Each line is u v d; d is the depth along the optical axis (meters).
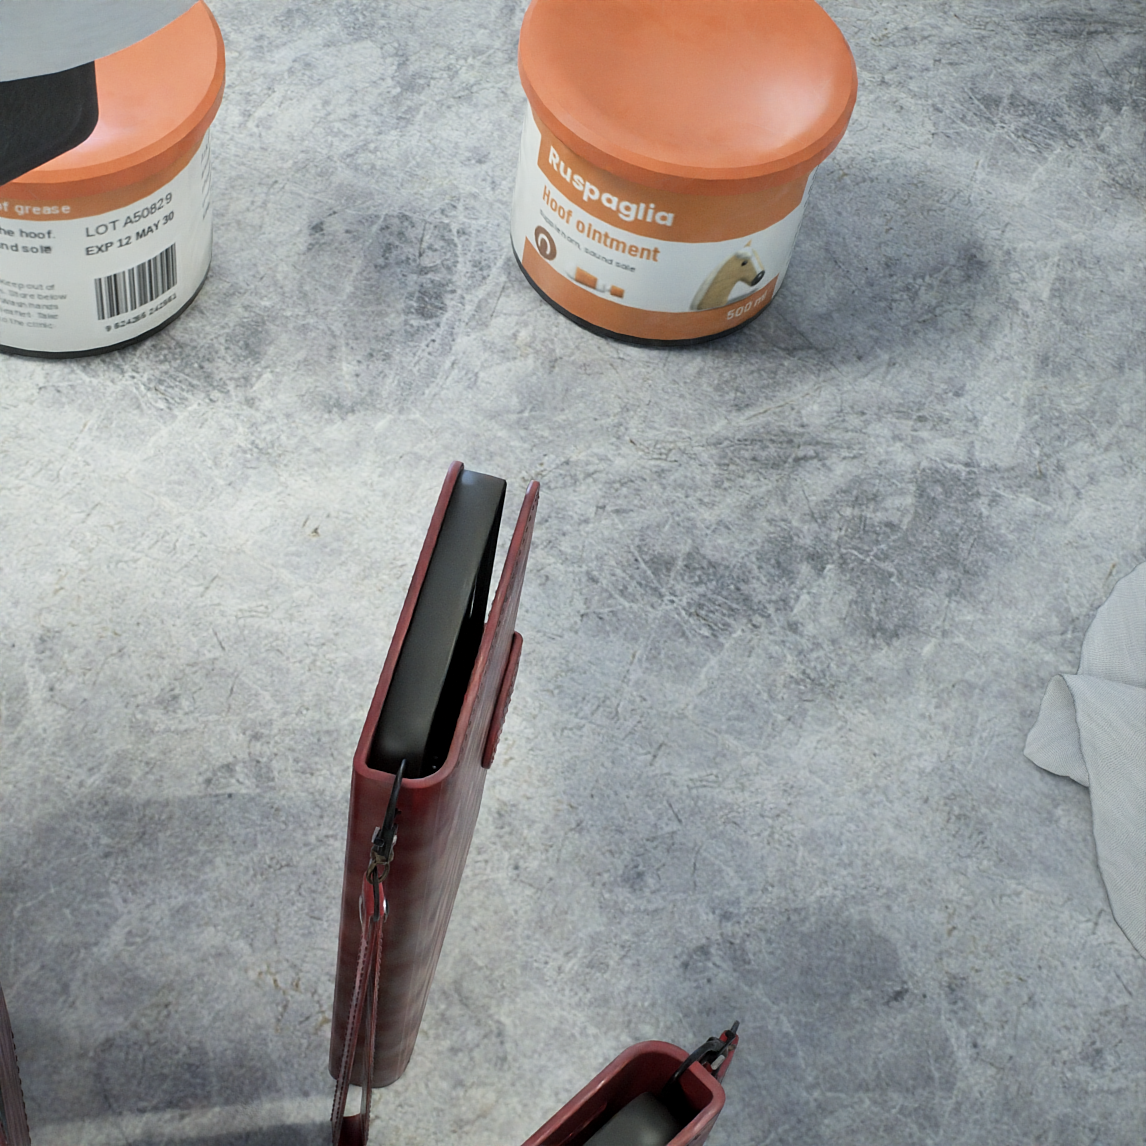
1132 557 0.678
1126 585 0.668
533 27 0.655
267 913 0.567
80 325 0.653
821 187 0.759
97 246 0.627
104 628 0.612
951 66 0.808
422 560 0.437
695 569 0.652
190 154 0.632
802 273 0.733
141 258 0.643
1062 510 0.686
